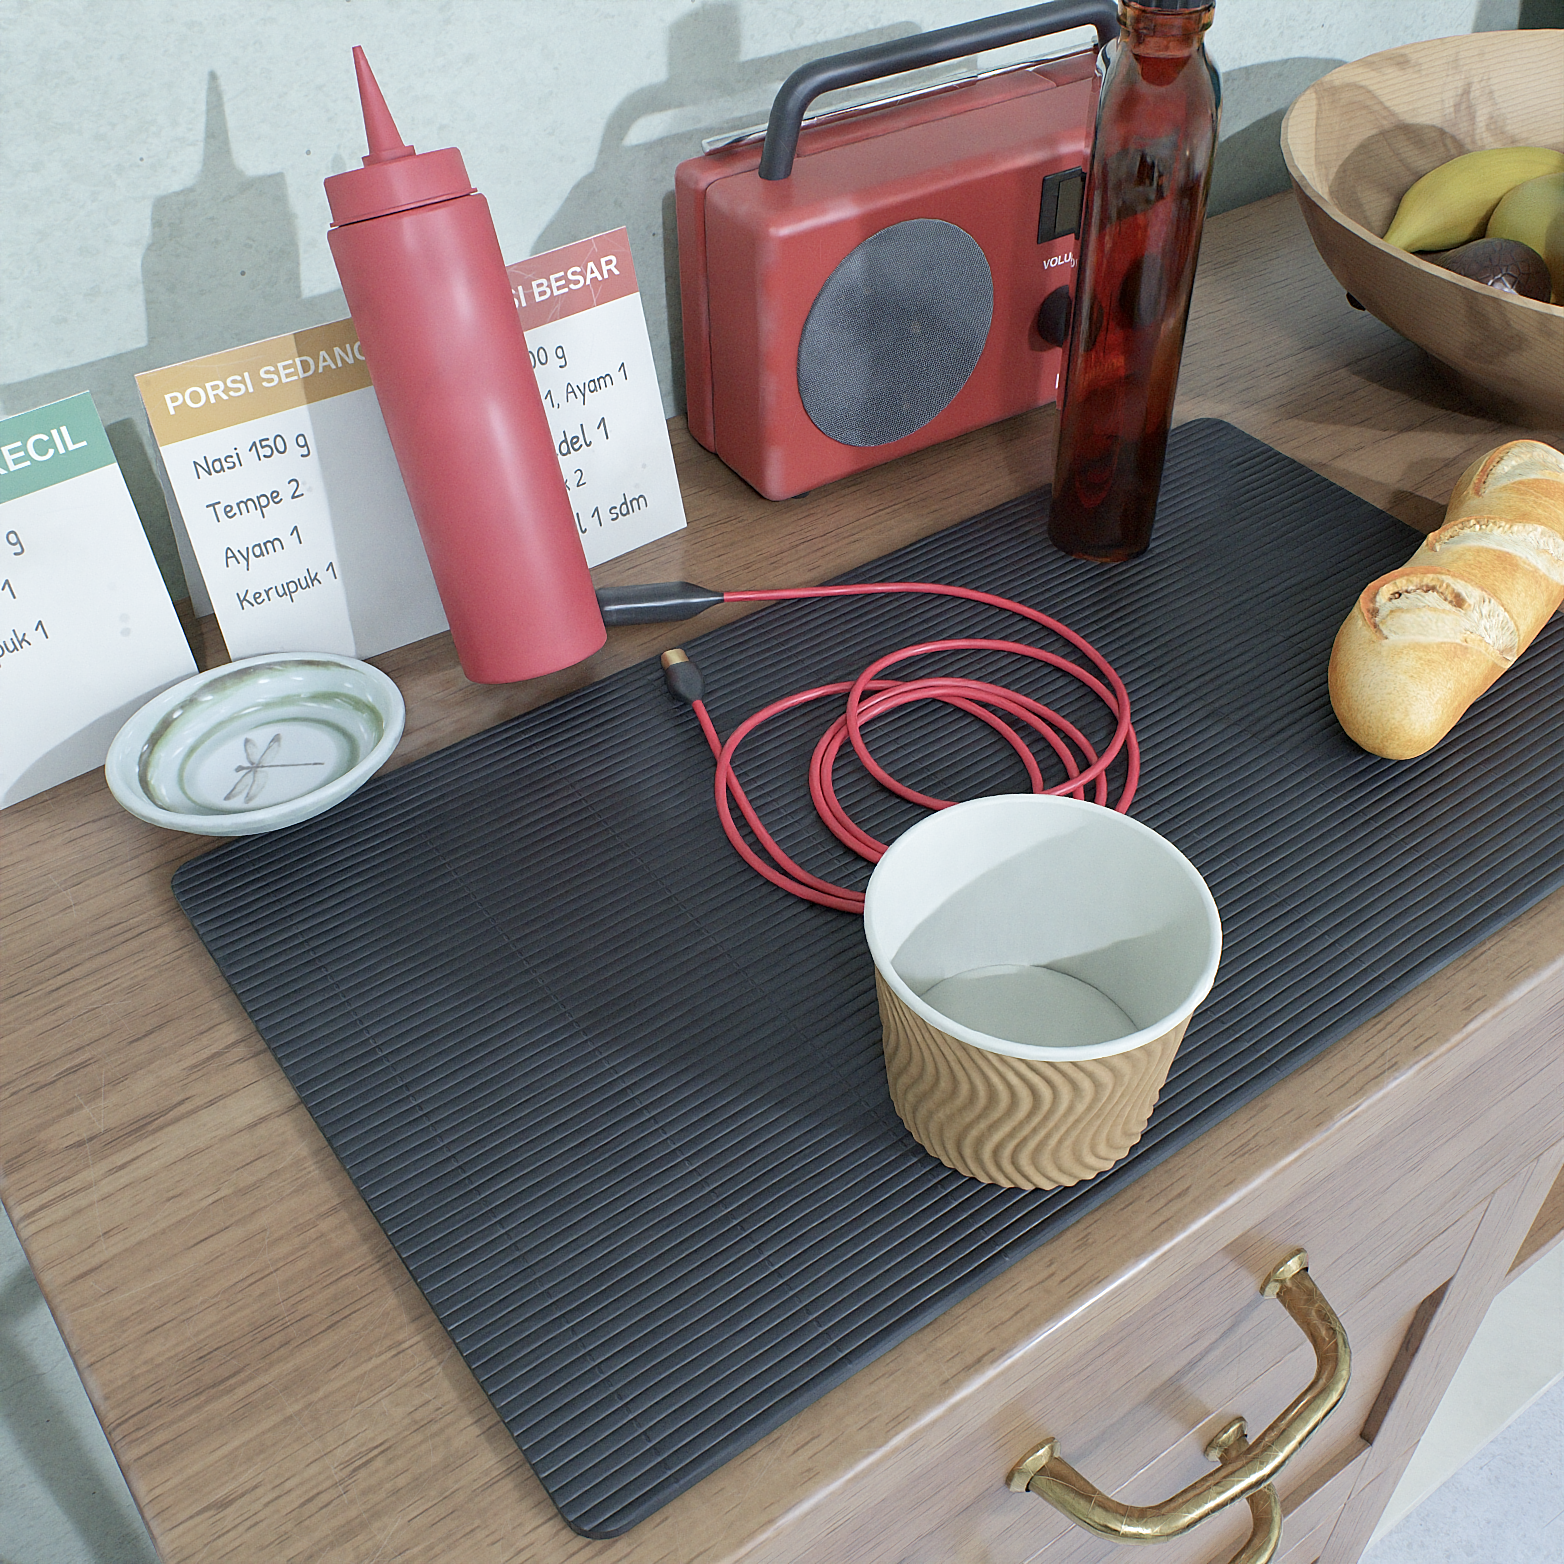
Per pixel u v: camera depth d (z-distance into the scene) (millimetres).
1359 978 503
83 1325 430
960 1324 427
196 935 527
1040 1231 441
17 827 563
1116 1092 420
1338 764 572
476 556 568
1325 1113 473
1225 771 570
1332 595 642
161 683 588
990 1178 450
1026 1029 481
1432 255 804
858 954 512
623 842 548
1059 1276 437
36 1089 484
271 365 569
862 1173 455
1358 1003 496
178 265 606
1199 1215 450
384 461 601
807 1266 435
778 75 711
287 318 642
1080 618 633
